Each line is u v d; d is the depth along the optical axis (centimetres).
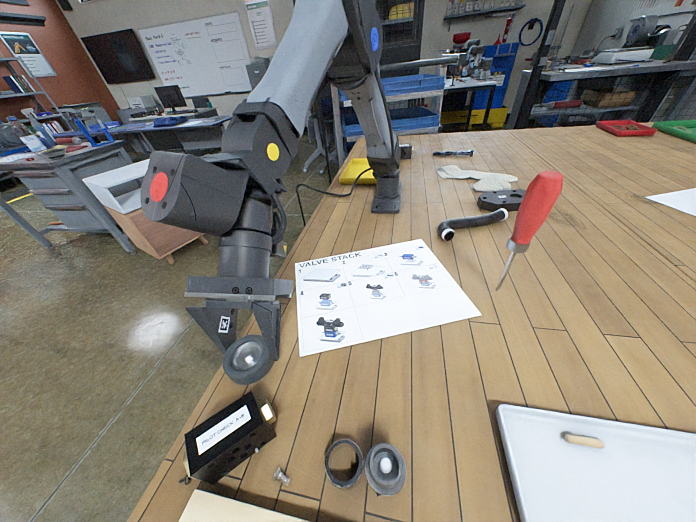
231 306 25.3
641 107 204.9
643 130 87.7
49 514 92.5
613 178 66.0
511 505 21.3
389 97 136.7
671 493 20.8
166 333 154.0
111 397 125.4
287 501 22.9
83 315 173.3
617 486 21.4
